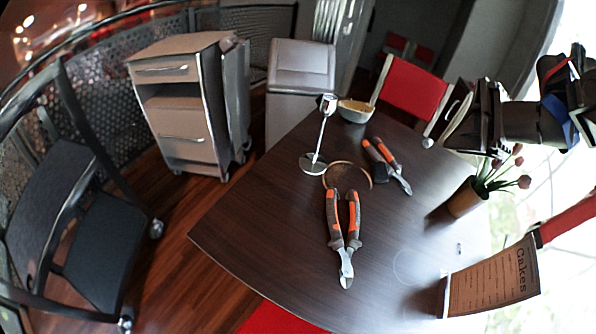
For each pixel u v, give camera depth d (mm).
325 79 904
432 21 2059
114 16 447
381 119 635
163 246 871
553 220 183
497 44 911
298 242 323
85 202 752
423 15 2074
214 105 840
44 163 311
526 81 674
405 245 342
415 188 447
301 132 516
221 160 1073
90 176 396
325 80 905
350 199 369
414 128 2047
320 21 1355
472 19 928
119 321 422
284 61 857
